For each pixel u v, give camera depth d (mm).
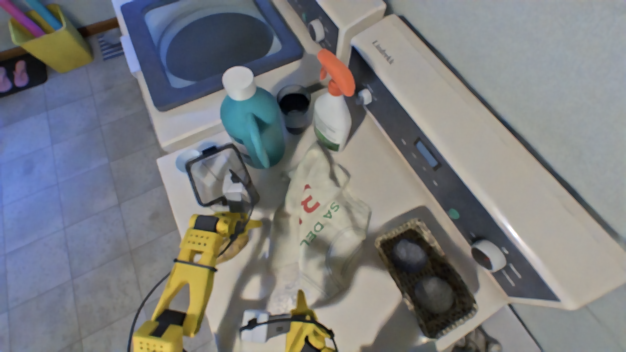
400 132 628
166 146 703
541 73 513
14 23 1775
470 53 629
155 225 1503
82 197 1565
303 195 608
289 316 388
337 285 556
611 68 421
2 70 1932
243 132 499
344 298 548
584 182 529
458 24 625
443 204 598
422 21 715
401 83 587
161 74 758
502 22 536
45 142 1714
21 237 1467
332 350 315
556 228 448
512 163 492
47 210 1531
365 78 664
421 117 555
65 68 1930
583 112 480
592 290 414
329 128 586
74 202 1552
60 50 1818
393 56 611
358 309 540
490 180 491
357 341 517
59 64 1886
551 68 495
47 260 1420
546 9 463
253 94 463
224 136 704
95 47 2064
